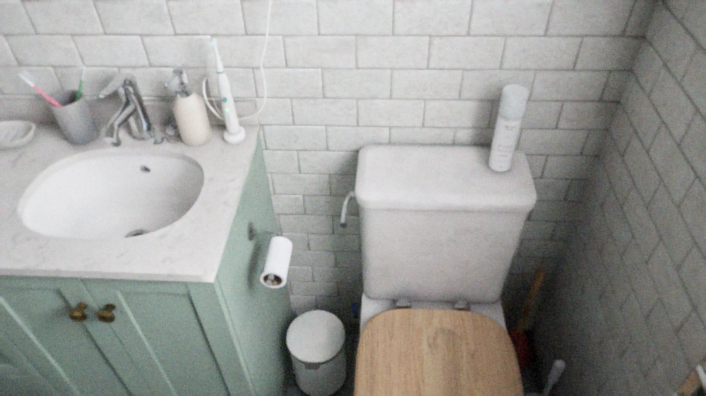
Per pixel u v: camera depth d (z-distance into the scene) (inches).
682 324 34.84
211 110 47.46
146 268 36.60
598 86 44.05
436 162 46.95
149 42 43.96
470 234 46.78
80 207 48.45
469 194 43.88
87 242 38.54
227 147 46.18
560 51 42.13
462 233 46.76
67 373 49.75
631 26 40.29
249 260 47.17
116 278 36.99
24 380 50.72
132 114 44.43
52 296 40.71
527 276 62.08
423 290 53.22
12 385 52.40
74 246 38.29
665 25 37.72
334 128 48.89
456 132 48.29
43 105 48.31
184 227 39.34
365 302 54.91
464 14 40.54
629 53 41.83
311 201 55.78
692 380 28.39
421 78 44.63
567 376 55.85
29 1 42.13
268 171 53.18
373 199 44.11
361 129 48.78
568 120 46.58
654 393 38.03
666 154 37.17
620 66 42.66
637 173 41.40
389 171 46.26
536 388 64.19
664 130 37.54
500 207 43.61
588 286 50.68
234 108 44.96
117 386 51.00
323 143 50.21
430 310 51.84
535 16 40.25
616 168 45.18
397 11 40.68
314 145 50.45
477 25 41.04
